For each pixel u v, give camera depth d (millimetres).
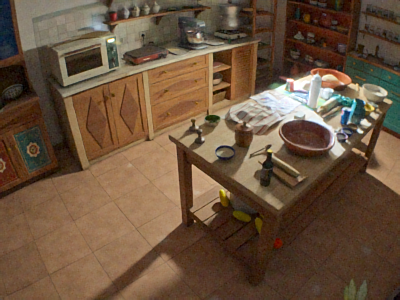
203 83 3396
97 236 2140
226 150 1578
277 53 4771
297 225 1963
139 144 3188
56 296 1660
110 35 2447
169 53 3076
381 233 2045
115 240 2116
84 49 2254
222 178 1615
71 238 2105
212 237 2149
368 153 2562
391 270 1733
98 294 1715
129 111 2886
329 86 2320
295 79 4493
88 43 2304
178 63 3019
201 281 1832
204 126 1854
